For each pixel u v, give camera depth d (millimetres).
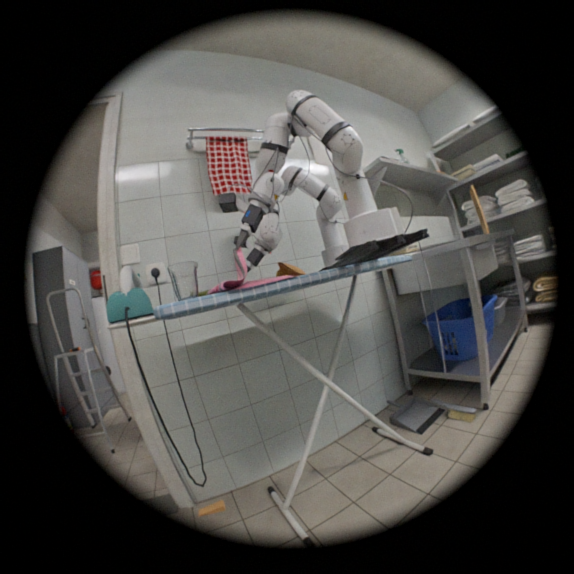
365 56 1472
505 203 1536
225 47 1195
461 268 979
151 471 980
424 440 863
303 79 1522
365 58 1496
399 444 906
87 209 2530
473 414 854
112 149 832
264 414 977
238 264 619
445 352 1221
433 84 1817
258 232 1121
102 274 792
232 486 836
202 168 1047
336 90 1673
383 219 539
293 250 1188
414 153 2012
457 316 1526
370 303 1355
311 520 600
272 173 632
